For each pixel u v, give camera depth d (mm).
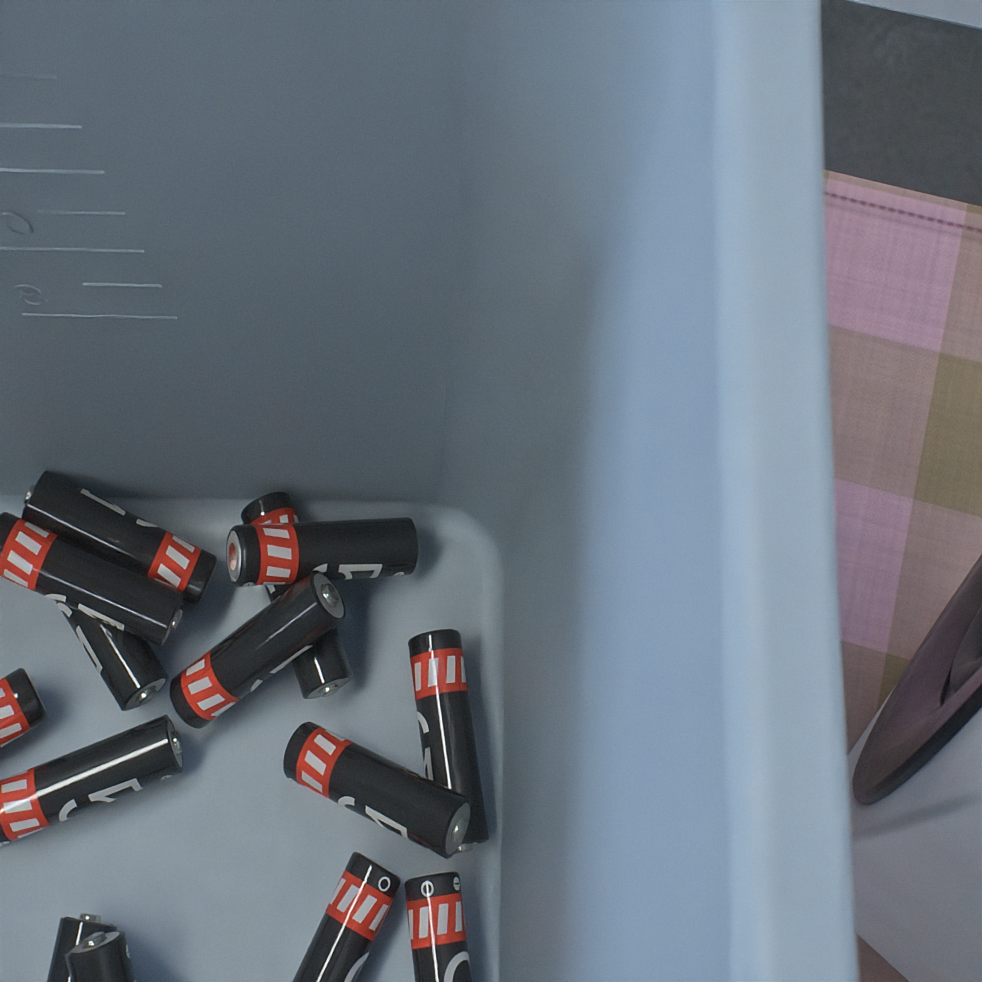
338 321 297
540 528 310
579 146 219
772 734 133
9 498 406
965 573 403
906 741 292
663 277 176
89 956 348
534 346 286
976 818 225
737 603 137
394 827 359
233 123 232
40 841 388
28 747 394
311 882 383
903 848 273
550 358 280
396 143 236
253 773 390
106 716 395
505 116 226
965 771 236
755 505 138
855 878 326
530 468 328
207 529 407
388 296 286
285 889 383
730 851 132
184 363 319
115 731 394
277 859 385
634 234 199
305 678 377
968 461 411
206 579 383
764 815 131
